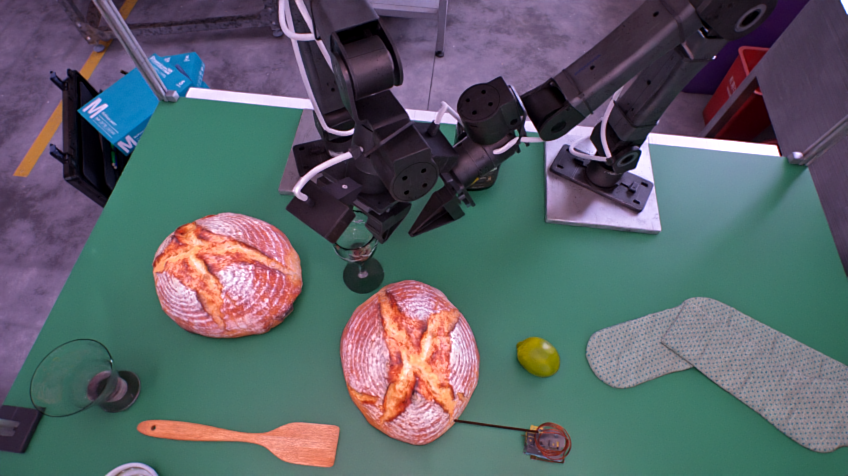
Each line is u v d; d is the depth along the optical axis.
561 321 0.781
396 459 0.677
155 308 0.778
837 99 1.135
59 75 2.150
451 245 0.845
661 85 0.668
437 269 0.822
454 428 0.698
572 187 0.893
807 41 1.252
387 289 0.732
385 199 0.593
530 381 0.734
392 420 0.632
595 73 0.602
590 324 0.780
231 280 0.697
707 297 0.808
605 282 0.817
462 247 0.844
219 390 0.717
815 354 0.756
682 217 0.884
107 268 0.810
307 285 0.803
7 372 1.516
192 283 0.692
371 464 0.673
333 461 0.666
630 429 0.703
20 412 0.685
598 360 0.744
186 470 0.665
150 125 0.964
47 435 0.682
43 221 1.784
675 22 0.544
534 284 0.812
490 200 0.894
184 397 0.711
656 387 0.733
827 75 1.173
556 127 0.669
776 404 0.717
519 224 0.869
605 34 2.364
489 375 0.737
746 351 0.747
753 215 0.890
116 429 0.688
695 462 0.683
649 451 0.689
